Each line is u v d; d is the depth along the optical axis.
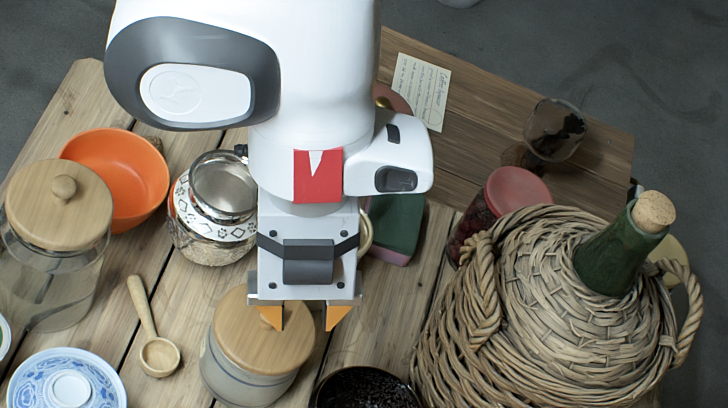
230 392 1.225
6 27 2.568
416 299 1.418
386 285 1.415
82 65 1.454
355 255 0.898
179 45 0.743
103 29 2.655
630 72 3.172
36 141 1.368
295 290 0.917
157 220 1.361
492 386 1.172
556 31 3.168
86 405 1.118
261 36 0.755
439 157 1.676
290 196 0.836
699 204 2.967
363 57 0.777
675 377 2.623
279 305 0.941
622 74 3.157
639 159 2.988
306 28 0.750
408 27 2.986
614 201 1.740
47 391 1.113
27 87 2.495
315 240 0.883
